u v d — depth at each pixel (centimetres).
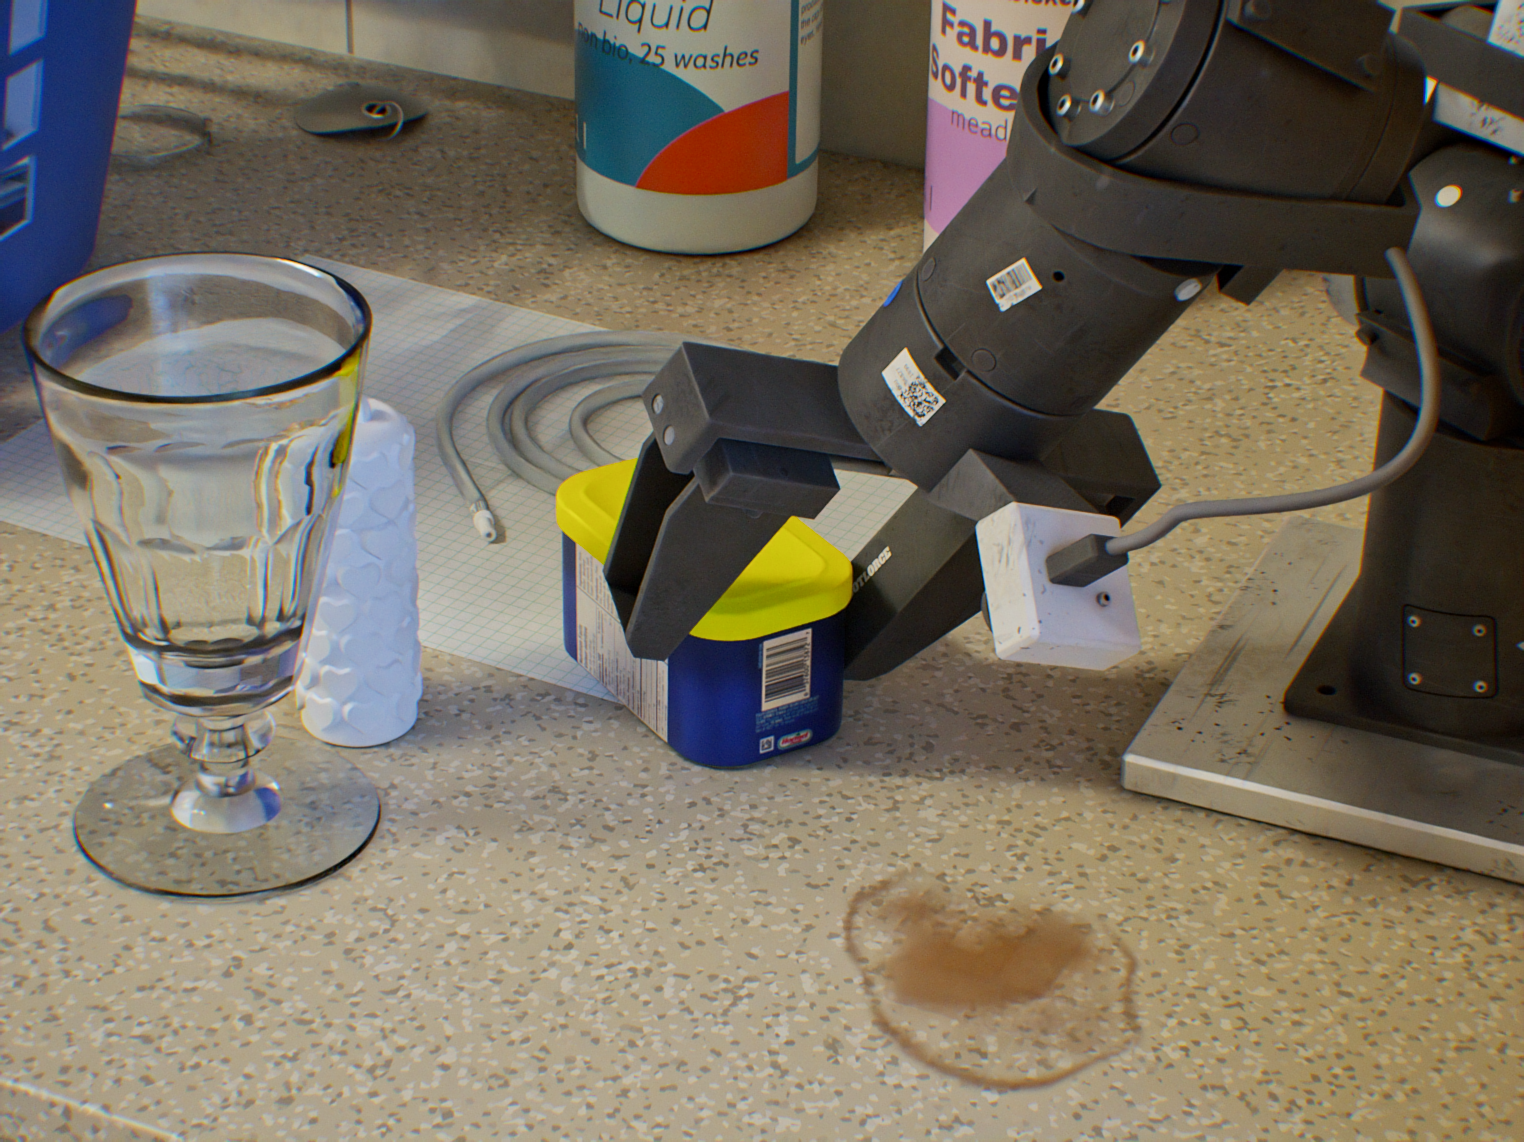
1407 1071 91.4
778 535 104.1
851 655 104.0
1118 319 91.2
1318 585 110.1
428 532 114.4
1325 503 87.7
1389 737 102.7
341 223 134.6
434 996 93.4
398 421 100.3
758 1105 89.8
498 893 97.4
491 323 127.4
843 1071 91.0
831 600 101.7
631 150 130.8
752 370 94.6
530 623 109.7
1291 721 103.3
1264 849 99.9
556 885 97.8
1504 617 100.2
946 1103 89.9
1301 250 89.4
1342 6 87.3
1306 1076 91.1
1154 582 112.5
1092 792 102.2
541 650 108.3
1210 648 106.8
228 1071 90.6
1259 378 124.8
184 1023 92.2
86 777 102.0
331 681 102.4
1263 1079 91.0
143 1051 91.2
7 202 128.9
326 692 102.8
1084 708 106.1
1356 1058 91.8
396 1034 92.0
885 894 97.7
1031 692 106.8
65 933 95.5
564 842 99.6
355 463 99.1
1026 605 91.0
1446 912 97.4
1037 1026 92.7
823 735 103.9
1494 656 100.8
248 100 144.6
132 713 105.0
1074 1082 90.8
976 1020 92.9
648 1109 89.5
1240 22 85.9
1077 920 96.8
